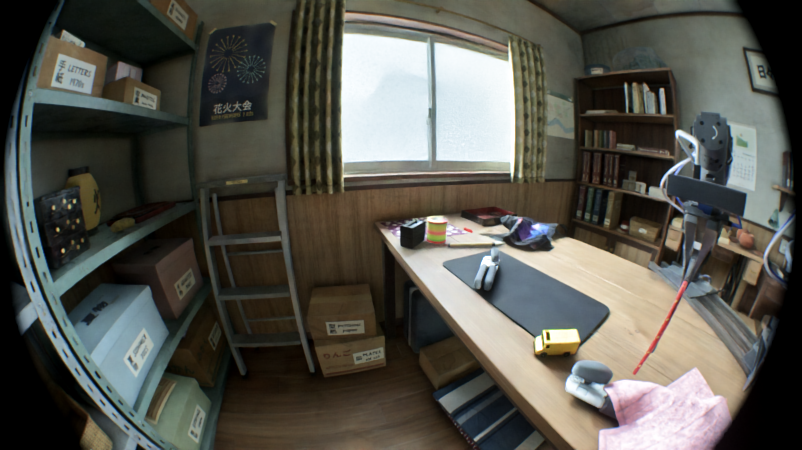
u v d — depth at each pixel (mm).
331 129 991
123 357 232
